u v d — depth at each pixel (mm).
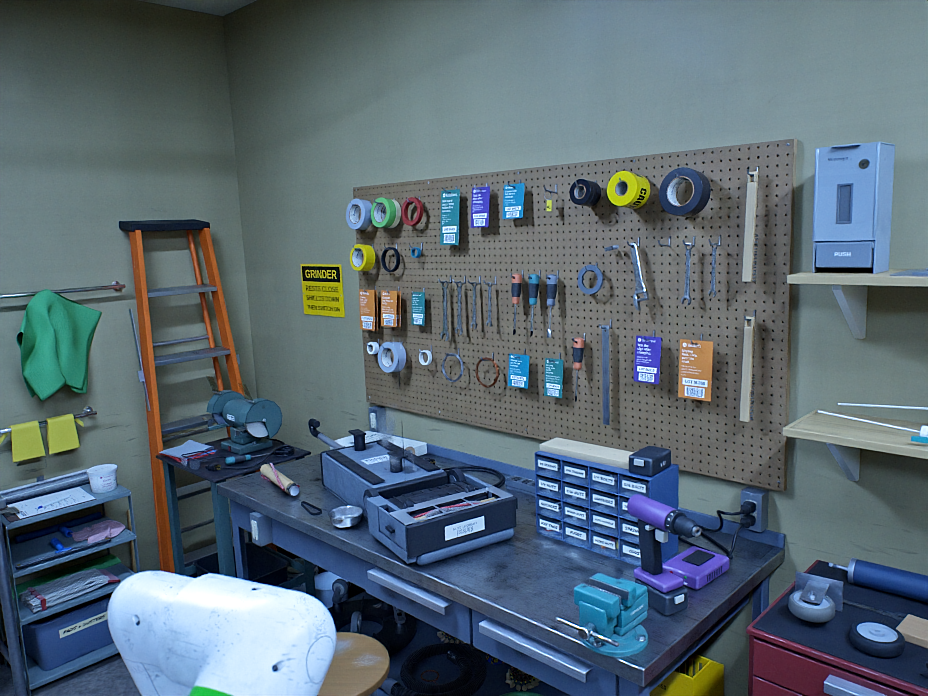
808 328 1934
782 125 1907
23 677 2852
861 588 1815
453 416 2901
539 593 1862
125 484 3542
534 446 2660
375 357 3194
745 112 1968
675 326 2173
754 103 1948
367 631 2984
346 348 3375
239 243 3867
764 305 1981
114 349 3454
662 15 2091
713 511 2201
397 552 2059
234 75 3705
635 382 2297
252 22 3527
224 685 738
